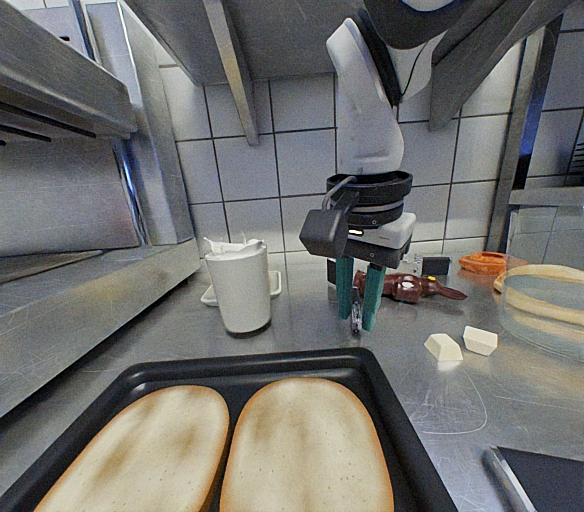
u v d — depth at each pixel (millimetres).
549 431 150
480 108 490
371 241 178
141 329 321
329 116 491
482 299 329
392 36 95
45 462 139
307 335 276
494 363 211
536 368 201
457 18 95
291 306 354
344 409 163
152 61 412
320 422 155
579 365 201
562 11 336
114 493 125
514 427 154
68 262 344
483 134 506
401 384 196
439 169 527
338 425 152
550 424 155
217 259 244
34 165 403
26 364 190
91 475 134
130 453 145
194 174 523
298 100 481
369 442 140
